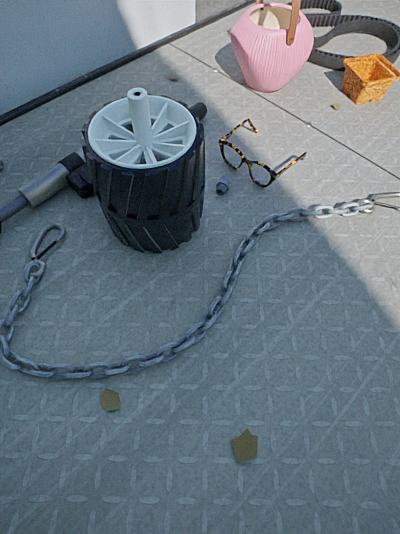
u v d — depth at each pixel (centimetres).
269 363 50.6
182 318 54.1
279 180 69.5
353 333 53.1
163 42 94.2
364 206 63.2
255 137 76.0
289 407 47.6
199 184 51.5
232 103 82.0
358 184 69.1
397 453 44.7
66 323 53.6
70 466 43.7
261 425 46.4
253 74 78.1
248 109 80.9
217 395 48.3
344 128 77.8
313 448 45.0
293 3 66.3
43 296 55.9
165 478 43.2
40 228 62.8
